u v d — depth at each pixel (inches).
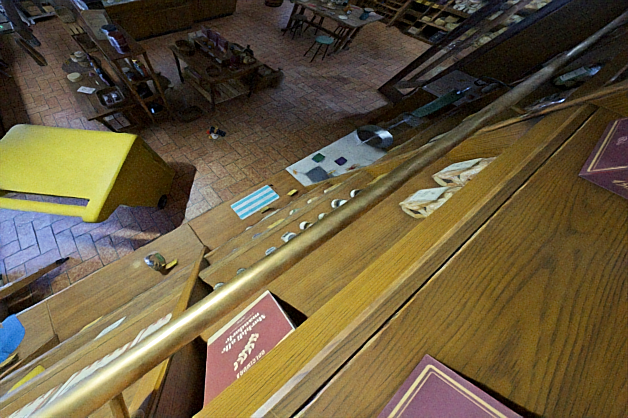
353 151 64.79
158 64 142.21
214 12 174.40
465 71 89.58
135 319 22.58
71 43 154.84
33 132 48.07
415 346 6.55
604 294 7.45
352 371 6.20
